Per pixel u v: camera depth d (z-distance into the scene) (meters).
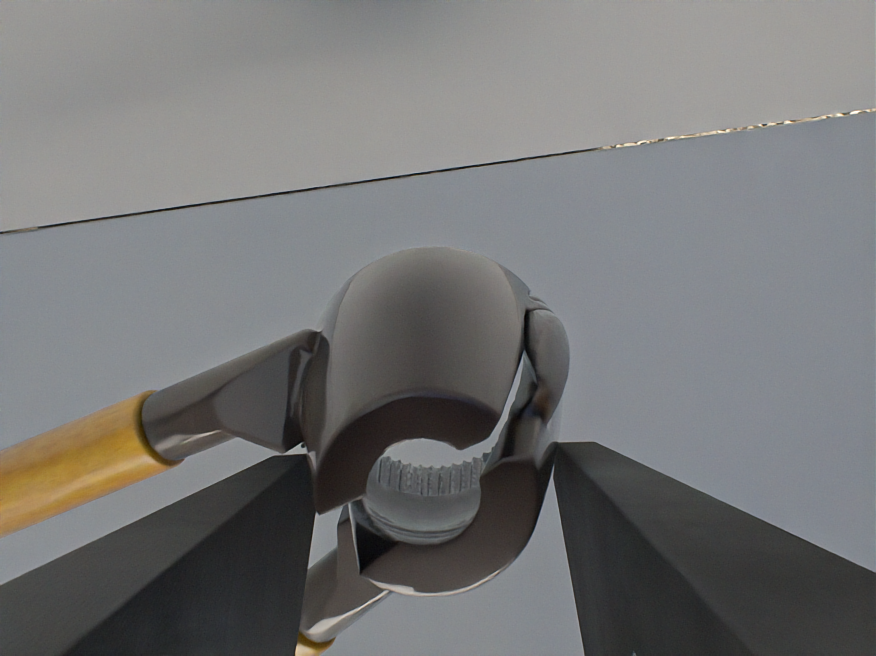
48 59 0.168
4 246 0.263
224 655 0.069
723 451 0.232
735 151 0.256
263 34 0.169
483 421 0.080
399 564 0.085
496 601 0.225
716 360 0.239
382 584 0.086
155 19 0.159
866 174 0.251
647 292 0.246
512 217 0.255
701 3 0.179
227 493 0.086
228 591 0.071
